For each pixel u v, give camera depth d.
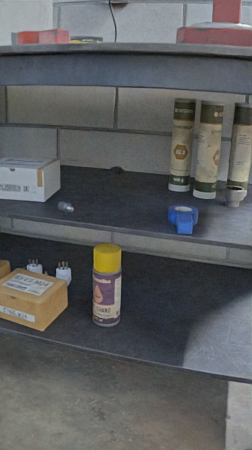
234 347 0.806
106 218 0.757
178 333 0.853
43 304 0.825
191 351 0.792
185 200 0.896
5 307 0.860
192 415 0.865
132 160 1.212
